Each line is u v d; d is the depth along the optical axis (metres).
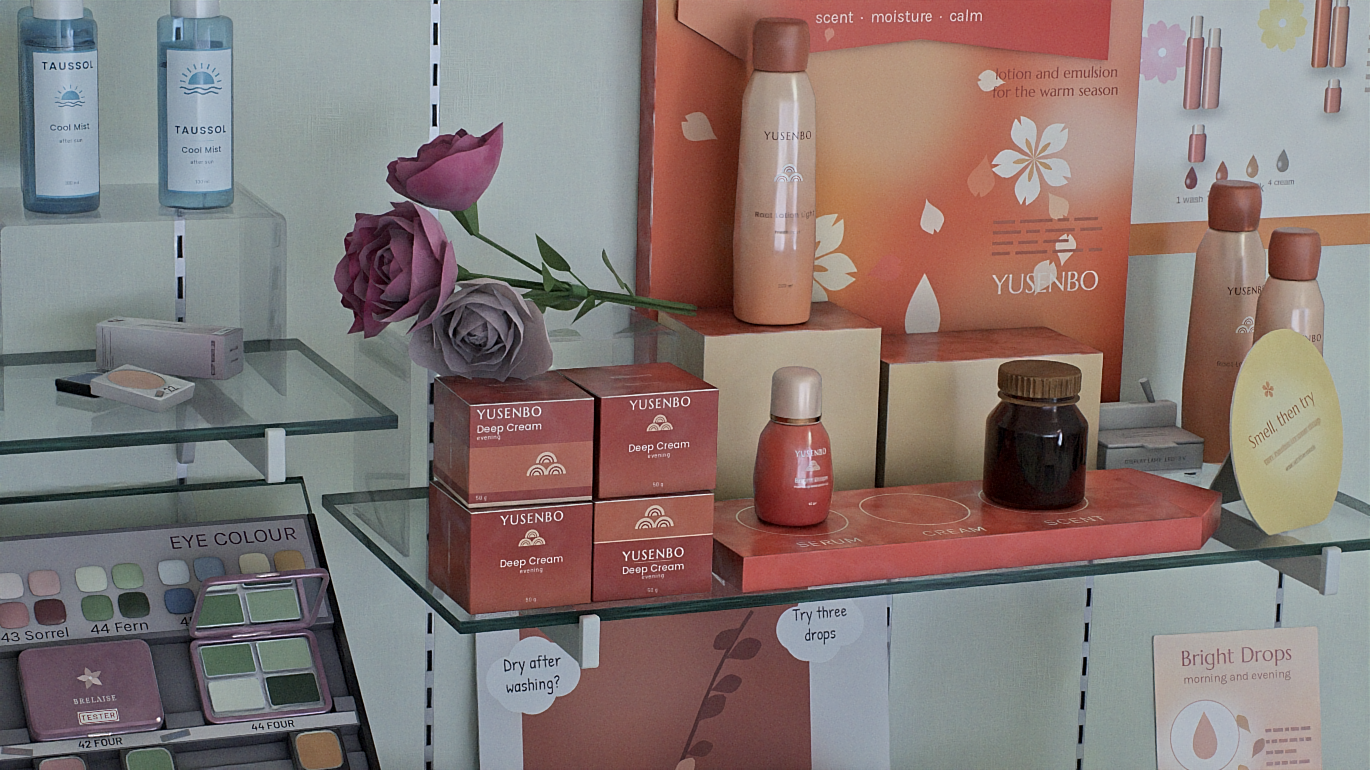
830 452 1.830
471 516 1.701
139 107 1.857
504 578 1.717
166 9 1.850
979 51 2.020
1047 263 2.072
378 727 2.003
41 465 1.882
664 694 2.057
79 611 1.792
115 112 1.852
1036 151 2.051
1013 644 2.170
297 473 1.944
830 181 2.003
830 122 1.994
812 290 2.016
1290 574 1.939
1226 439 2.080
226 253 1.896
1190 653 2.020
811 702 2.098
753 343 1.918
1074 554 1.849
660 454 1.744
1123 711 2.217
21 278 1.852
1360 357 2.227
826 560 1.785
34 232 1.849
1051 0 2.025
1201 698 2.021
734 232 1.944
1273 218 2.167
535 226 1.968
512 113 1.946
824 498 1.827
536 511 1.715
